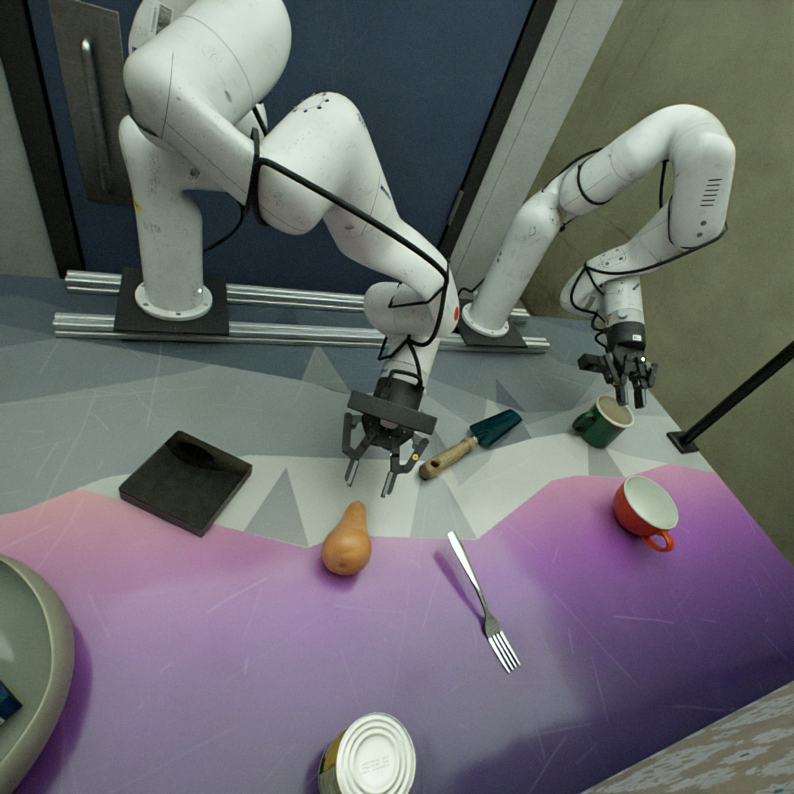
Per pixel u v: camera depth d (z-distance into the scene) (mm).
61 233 1009
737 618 804
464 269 1479
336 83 969
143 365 760
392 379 679
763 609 838
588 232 2720
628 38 2432
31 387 670
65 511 573
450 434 882
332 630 579
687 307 2195
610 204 2572
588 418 982
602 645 686
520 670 621
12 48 769
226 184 423
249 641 542
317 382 861
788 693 658
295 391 829
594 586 752
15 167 900
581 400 1102
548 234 913
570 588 735
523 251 949
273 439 744
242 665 524
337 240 530
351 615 599
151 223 685
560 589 727
